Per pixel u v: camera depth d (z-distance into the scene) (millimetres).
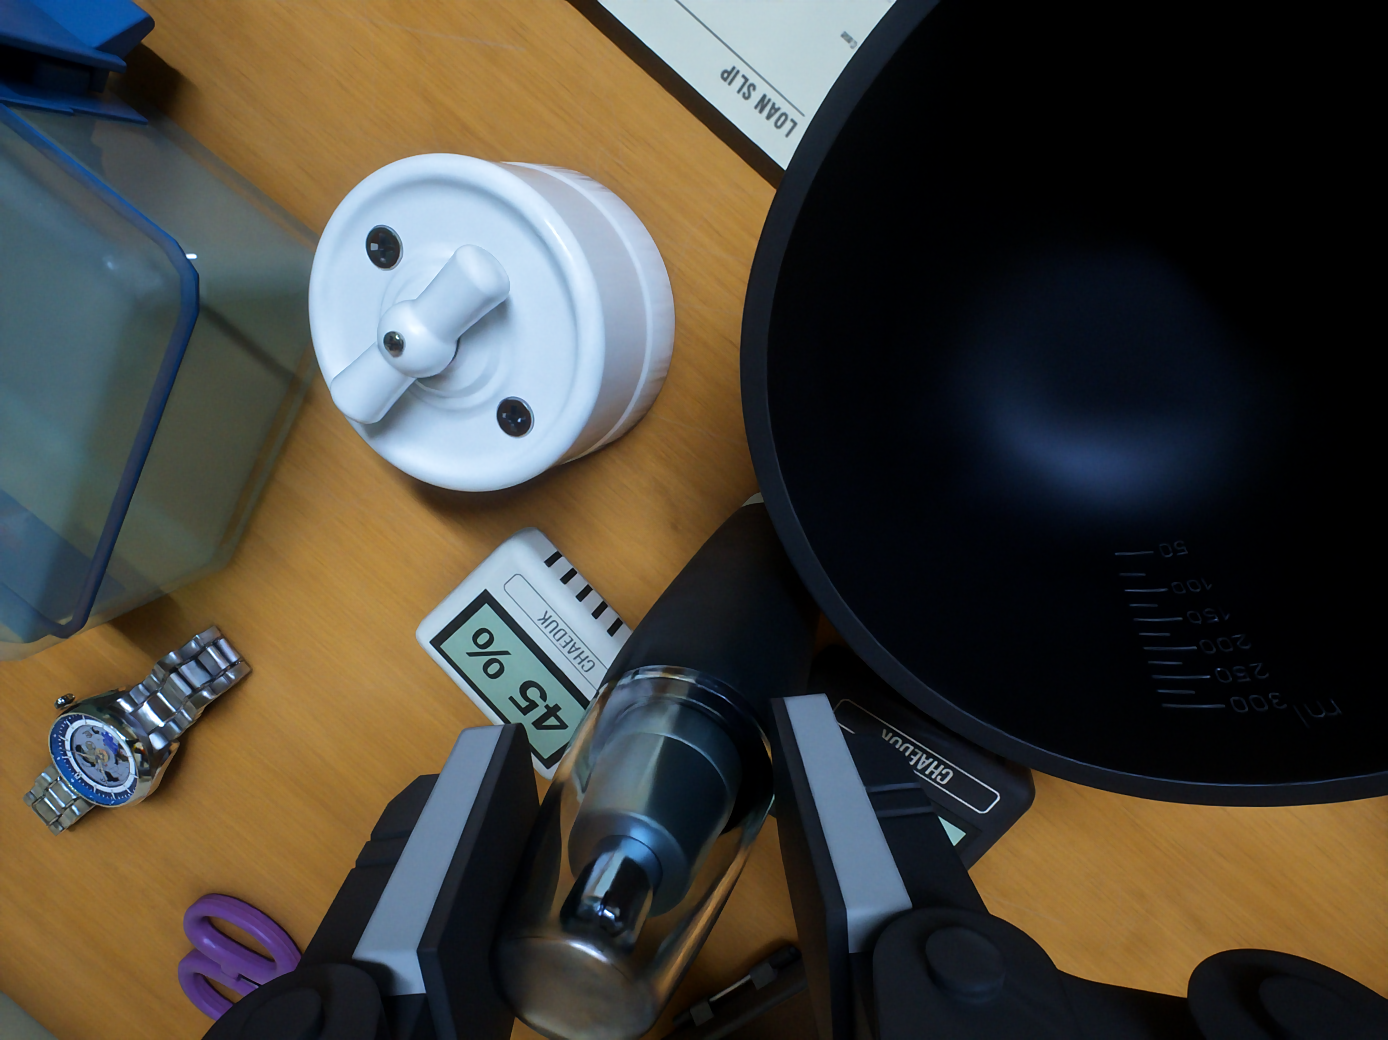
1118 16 110
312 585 239
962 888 66
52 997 358
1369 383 134
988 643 130
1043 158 139
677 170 174
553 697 206
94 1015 353
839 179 105
